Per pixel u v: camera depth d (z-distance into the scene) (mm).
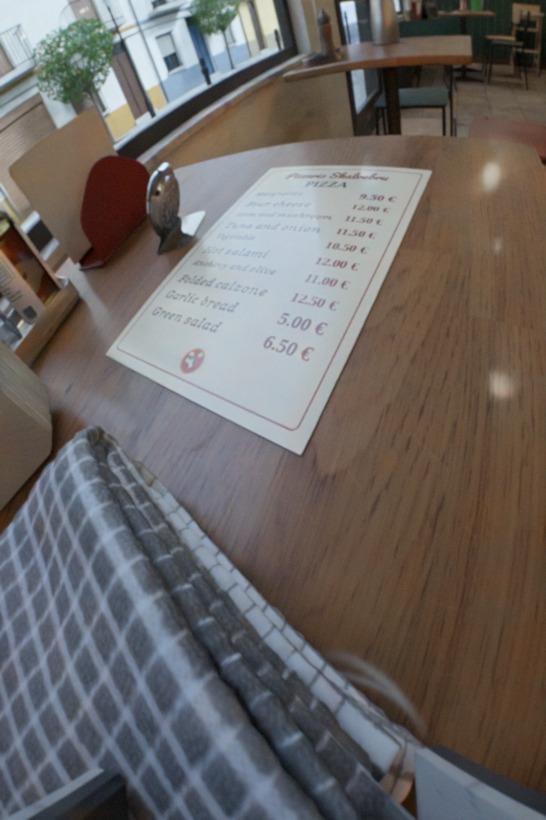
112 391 230
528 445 128
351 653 110
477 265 192
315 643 115
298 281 228
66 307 323
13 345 350
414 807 74
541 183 226
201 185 415
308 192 303
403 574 119
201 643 68
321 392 174
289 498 150
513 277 179
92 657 66
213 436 181
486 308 173
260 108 1018
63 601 77
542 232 193
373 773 65
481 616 102
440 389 156
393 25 885
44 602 80
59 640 72
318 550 134
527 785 65
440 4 3031
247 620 91
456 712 88
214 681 56
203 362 213
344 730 75
